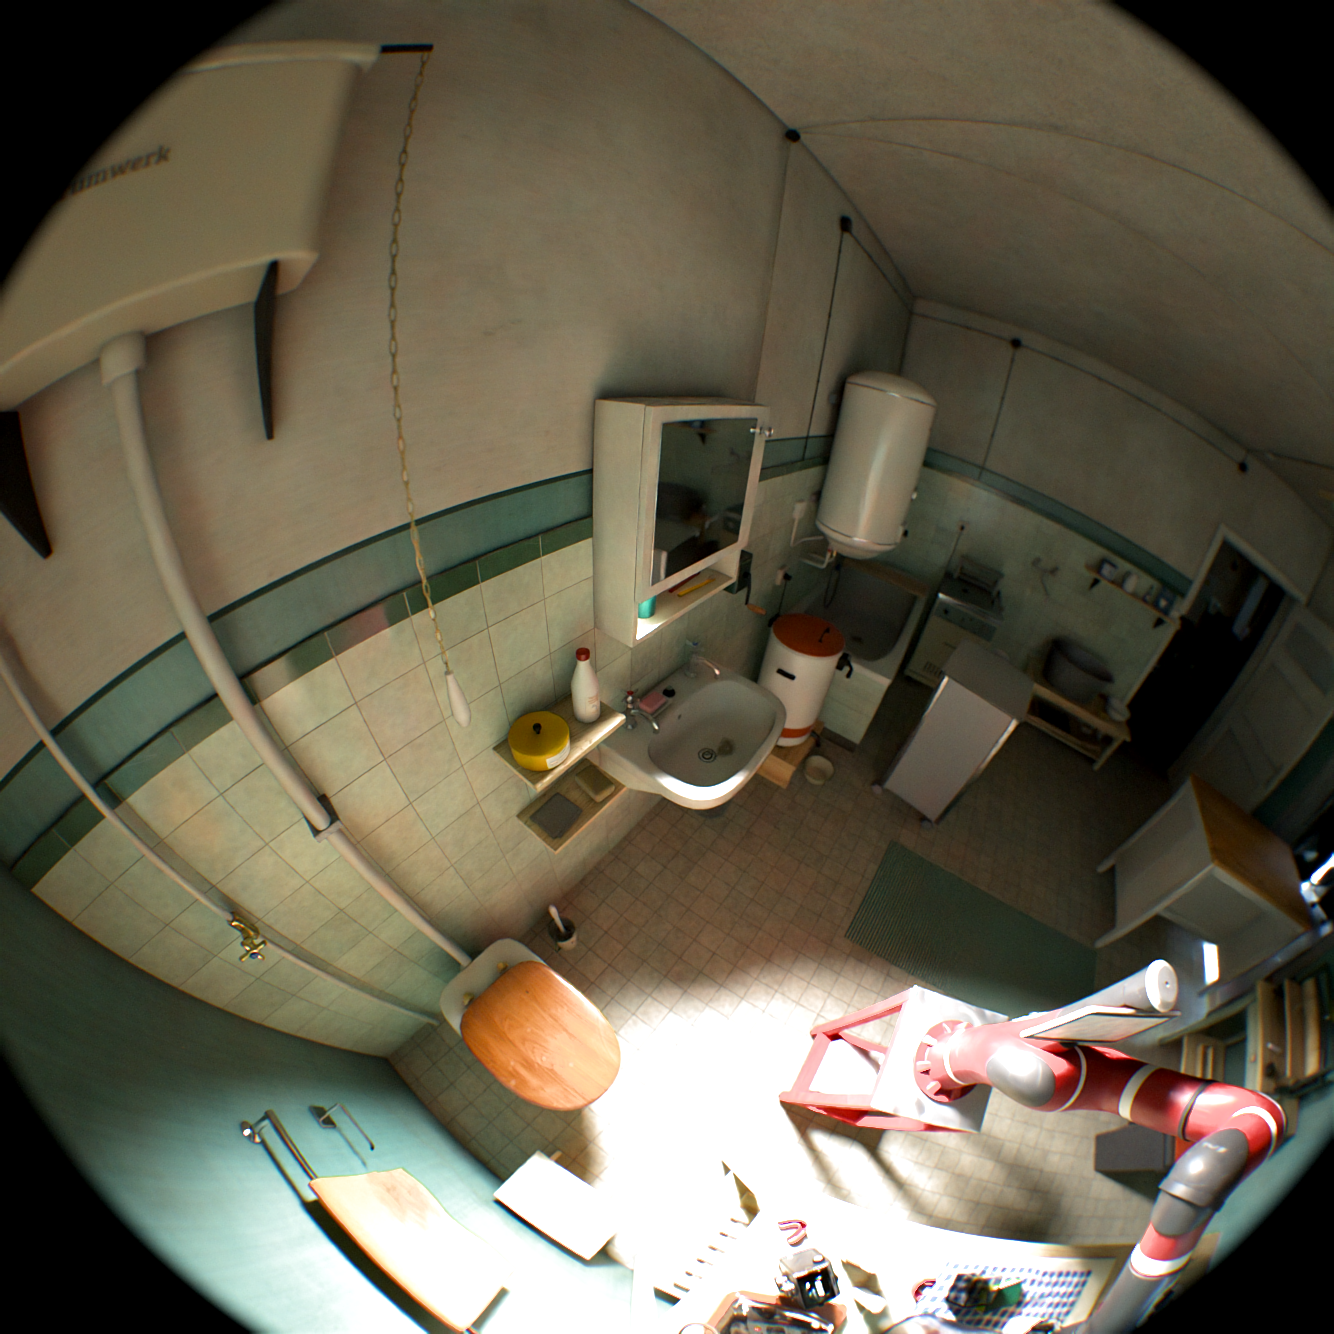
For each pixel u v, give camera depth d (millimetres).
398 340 413
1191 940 1261
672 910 1681
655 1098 1068
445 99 179
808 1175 826
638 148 444
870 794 2254
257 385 285
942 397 2444
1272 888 647
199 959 365
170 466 231
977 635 2598
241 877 463
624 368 782
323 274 268
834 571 3077
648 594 983
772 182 725
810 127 561
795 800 2192
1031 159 360
